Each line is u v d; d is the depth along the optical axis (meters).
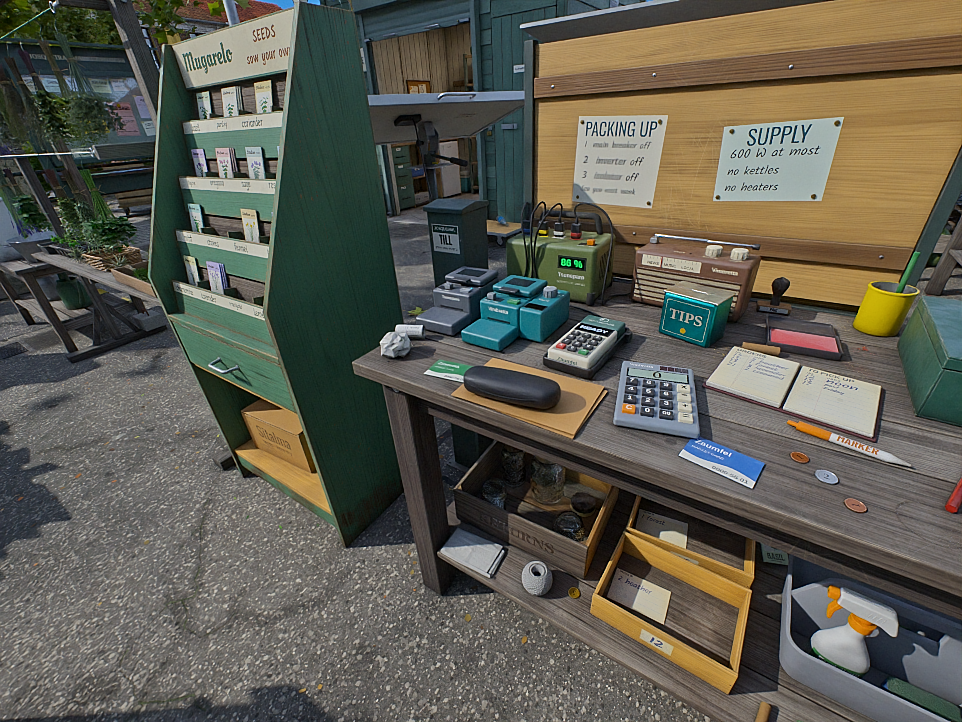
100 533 1.411
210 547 1.341
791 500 0.473
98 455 1.764
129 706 0.973
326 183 0.953
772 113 0.836
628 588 0.944
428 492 0.968
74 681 1.024
